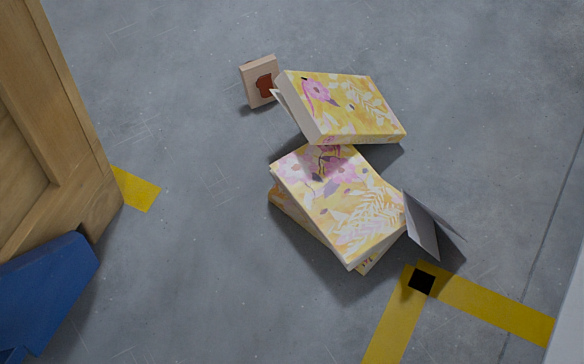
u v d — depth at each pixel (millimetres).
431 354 1100
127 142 1274
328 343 1108
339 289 1148
